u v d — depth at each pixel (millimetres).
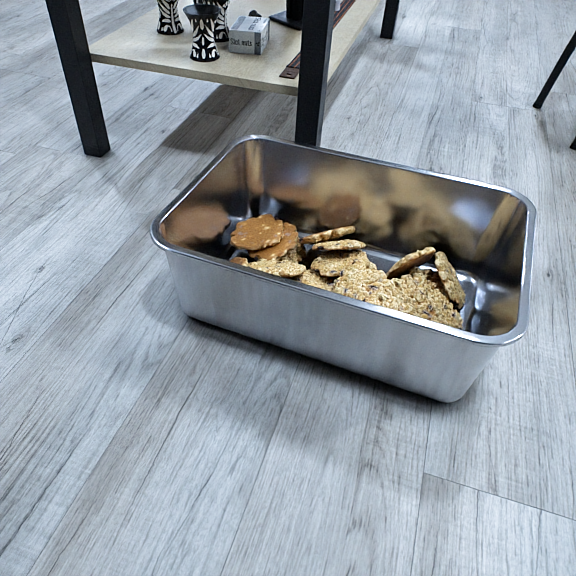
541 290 911
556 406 736
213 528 601
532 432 704
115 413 708
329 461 665
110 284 894
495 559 585
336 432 695
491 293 796
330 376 762
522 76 1625
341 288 818
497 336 588
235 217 965
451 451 680
